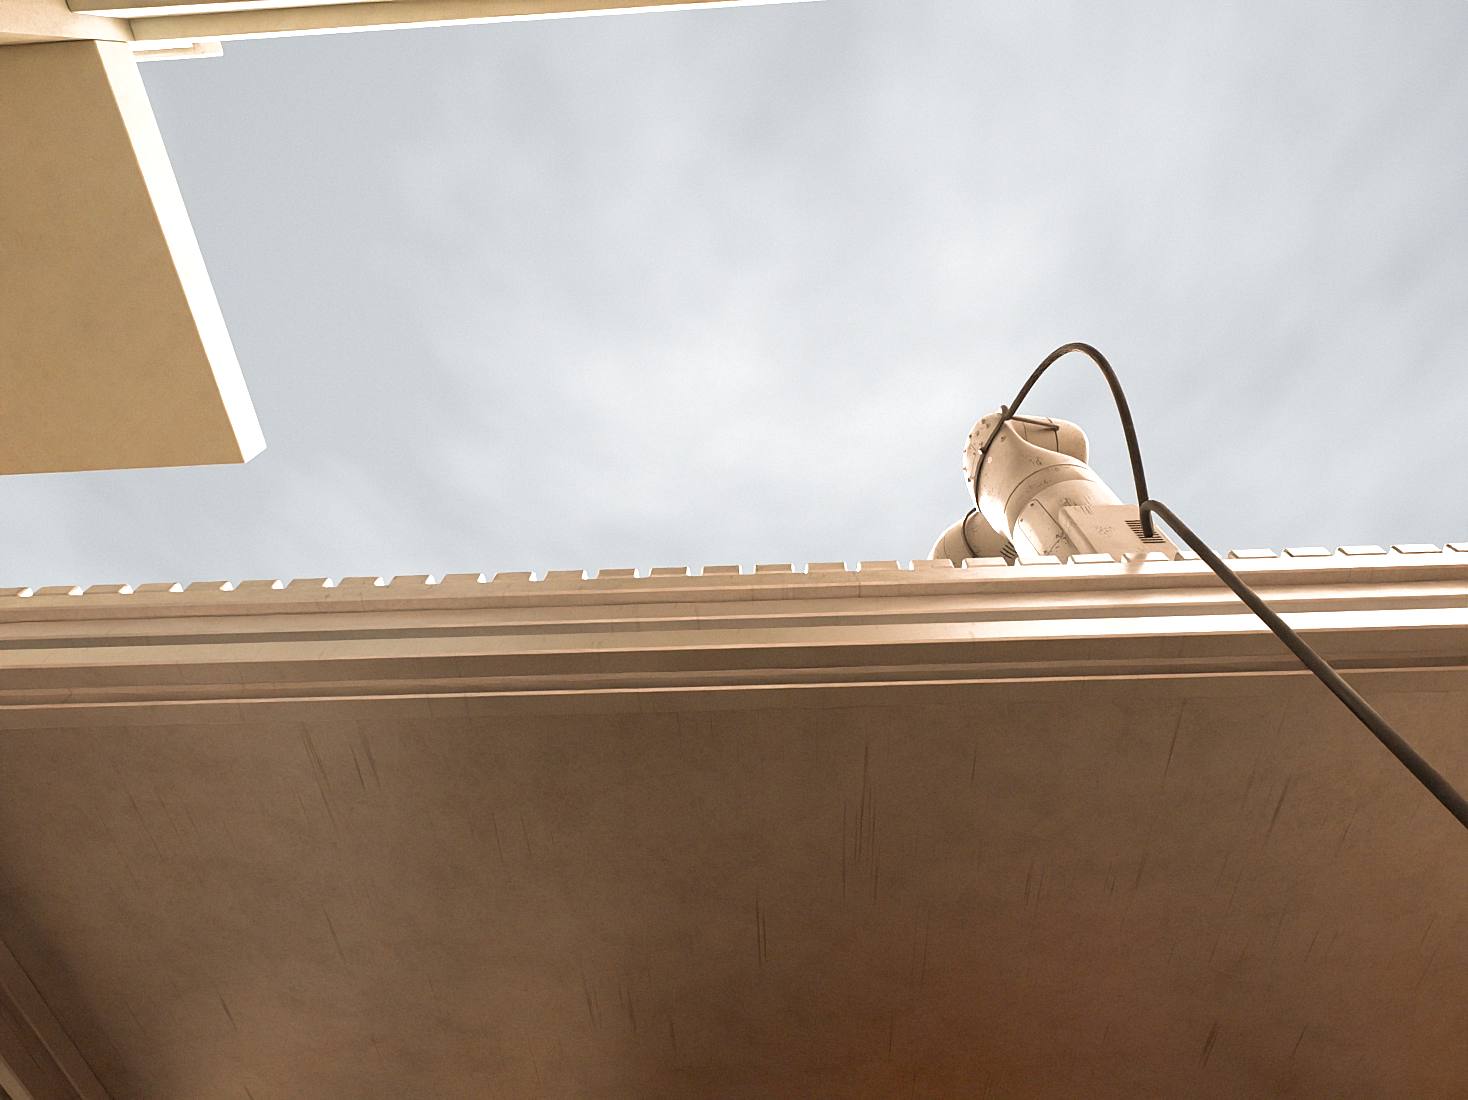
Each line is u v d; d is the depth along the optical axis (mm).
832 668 514
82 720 524
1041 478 700
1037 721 582
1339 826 626
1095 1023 742
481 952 704
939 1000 729
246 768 609
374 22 2075
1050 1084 787
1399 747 328
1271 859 643
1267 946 691
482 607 541
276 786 617
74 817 634
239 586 559
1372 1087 784
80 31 1927
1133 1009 732
